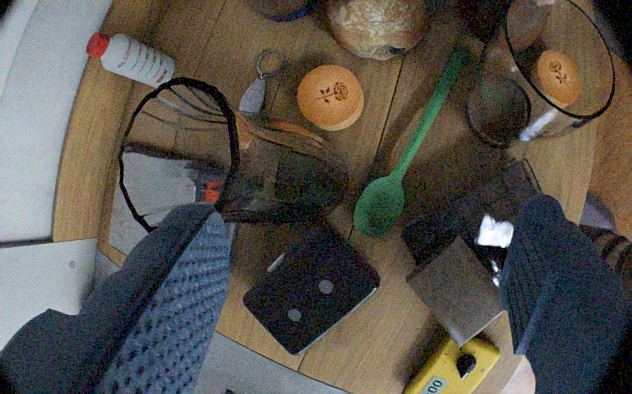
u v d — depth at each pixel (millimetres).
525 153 251
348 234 306
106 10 302
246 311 339
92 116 345
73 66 295
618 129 787
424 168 283
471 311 210
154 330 53
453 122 274
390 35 251
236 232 327
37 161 290
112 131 389
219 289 102
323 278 280
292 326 289
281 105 325
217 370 354
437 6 272
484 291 207
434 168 281
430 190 282
